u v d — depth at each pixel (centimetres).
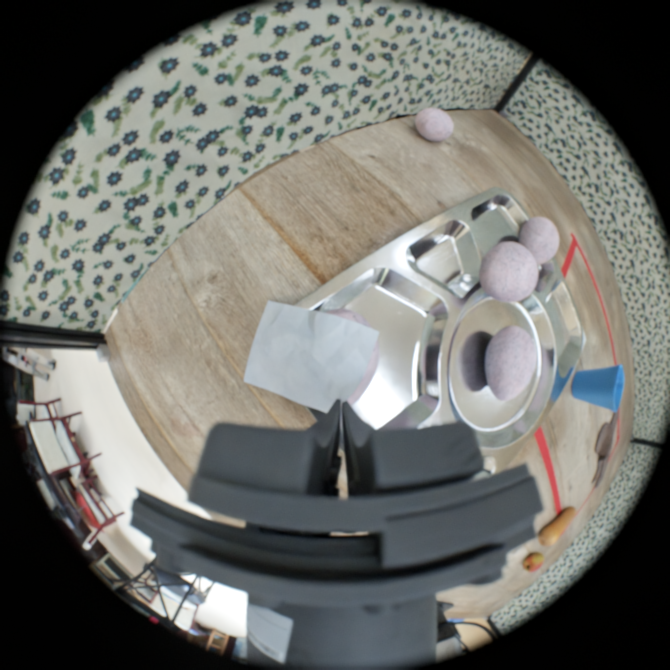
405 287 19.6
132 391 18.8
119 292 18.4
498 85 16.6
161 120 7.0
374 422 19.7
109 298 17.2
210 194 19.1
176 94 5.8
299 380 16.5
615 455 22.7
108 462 88.7
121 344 19.1
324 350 14.1
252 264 20.6
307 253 21.0
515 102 20.1
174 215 17.3
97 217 9.0
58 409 84.2
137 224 14.0
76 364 92.4
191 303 20.0
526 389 21.3
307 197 21.5
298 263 20.9
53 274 7.2
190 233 20.5
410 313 20.6
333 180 21.8
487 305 21.6
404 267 18.9
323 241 21.2
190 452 18.8
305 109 15.6
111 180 7.7
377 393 19.9
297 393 17.4
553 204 24.7
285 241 21.0
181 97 6.4
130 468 91.1
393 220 21.7
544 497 20.5
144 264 19.0
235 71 7.1
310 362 14.8
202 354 19.8
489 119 26.1
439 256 21.2
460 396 20.7
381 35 6.6
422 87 17.5
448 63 11.6
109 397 94.4
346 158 22.2
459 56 9.6
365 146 22.5
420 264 21.0
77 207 6.2
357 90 15.6
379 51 9.3
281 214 21.2
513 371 15.9
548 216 24.1
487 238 21.9
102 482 84.8
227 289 20.3
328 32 5.5
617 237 19.5
